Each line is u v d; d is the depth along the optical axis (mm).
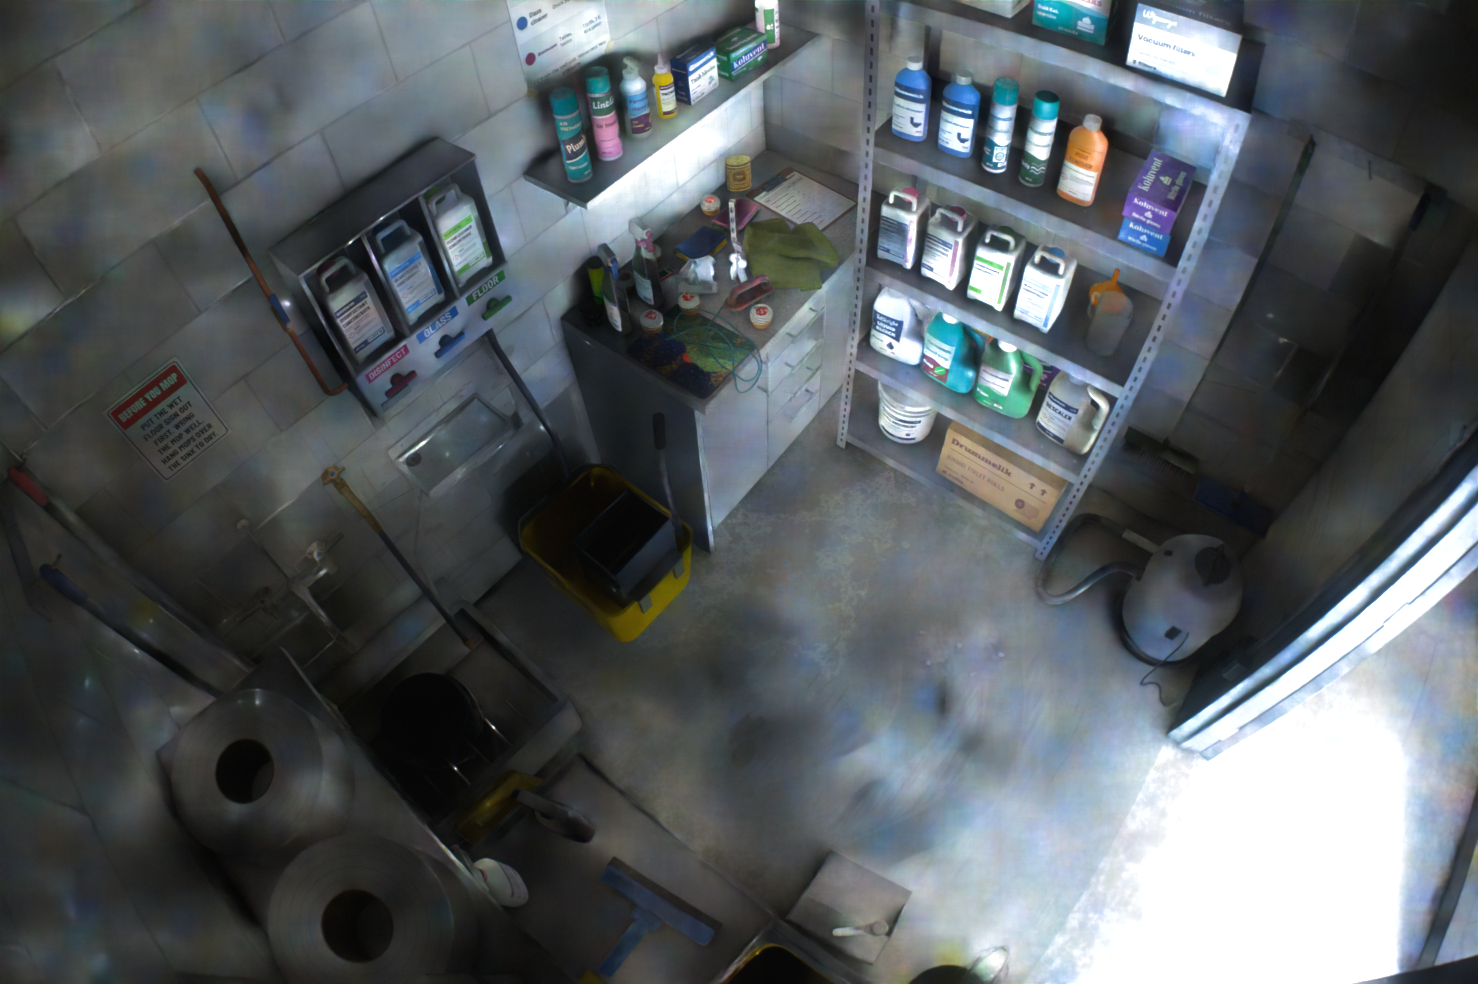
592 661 2454
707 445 2258
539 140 2017
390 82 1623
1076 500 2126
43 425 1305
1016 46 1512
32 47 1054
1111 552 2362
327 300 1579
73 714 755
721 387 2087
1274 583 1686
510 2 1760
